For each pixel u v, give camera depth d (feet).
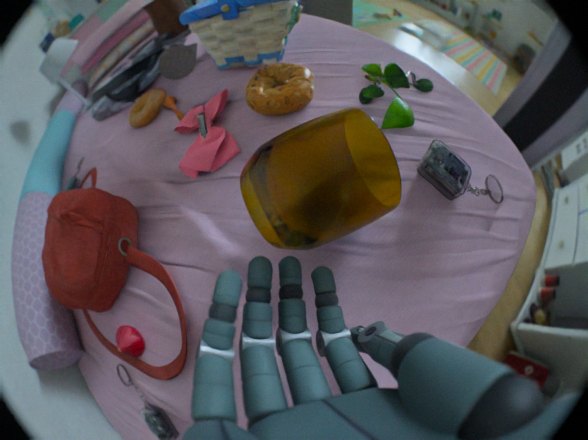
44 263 0.335
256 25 0.495
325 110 0.625
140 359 0.498
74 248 0.342
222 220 0.586
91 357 0.523
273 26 0.507
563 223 1.067
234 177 0.615
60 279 0.307
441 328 0.400
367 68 0.475
